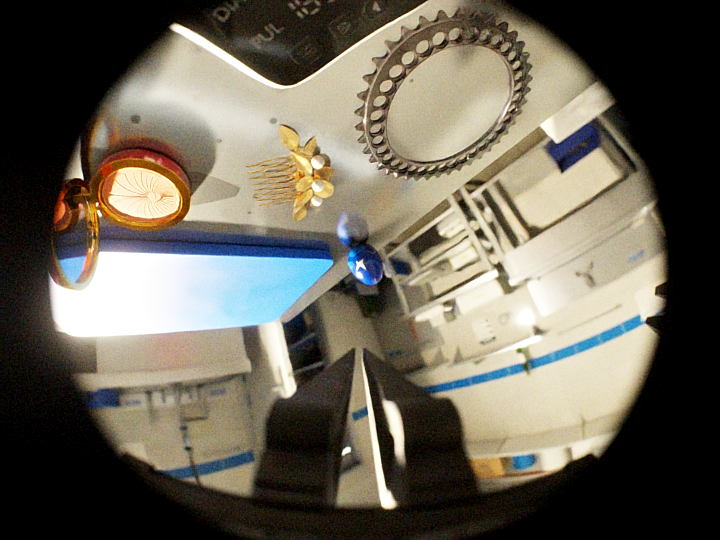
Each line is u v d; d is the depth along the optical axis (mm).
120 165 111
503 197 1839
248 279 299
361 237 321
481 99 166
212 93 111
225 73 104
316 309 2719
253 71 93
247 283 309
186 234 209
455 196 2008
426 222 2296
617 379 1224
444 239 2287
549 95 168
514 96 167
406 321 2751
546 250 1317
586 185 1476
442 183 261
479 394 2073
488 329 2069
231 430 1619
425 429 62
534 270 1360
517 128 204
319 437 60
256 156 163
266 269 291
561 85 157
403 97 152
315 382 93
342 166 199
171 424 1372
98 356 866
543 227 1750
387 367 110
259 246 266
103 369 857
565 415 1480
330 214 256
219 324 424
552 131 442
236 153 155
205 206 188
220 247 237
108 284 202
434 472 53
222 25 64
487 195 1737
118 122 97
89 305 219
